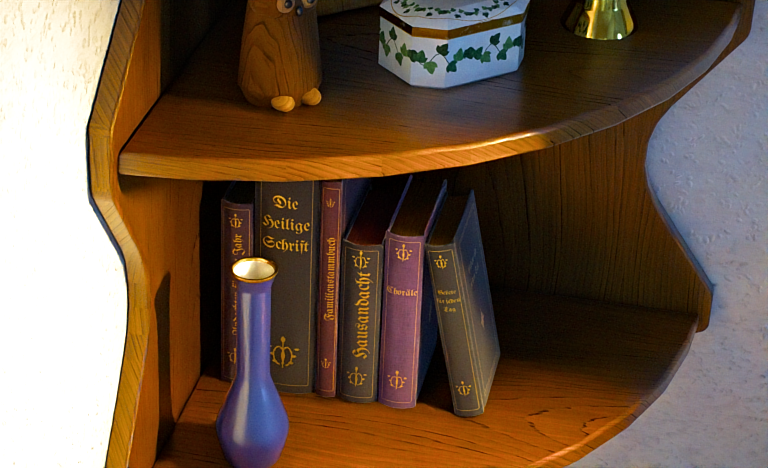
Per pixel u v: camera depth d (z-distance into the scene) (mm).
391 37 1424
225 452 1498
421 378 1605
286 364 1586
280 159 1311
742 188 1694
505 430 1566
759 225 1707
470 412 1574
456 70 1414
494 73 1437
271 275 1429
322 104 1388
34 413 1265
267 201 1518
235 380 1479
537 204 1720
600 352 1675
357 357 1570
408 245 1512
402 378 1572
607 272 1738
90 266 1342
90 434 1395
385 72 1441
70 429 1346
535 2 1574
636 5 1578
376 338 1563
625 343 1690
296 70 1365
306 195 1509
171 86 1403
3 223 1162
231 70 1432
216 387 1602
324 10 1520
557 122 1380
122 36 1316
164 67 1392
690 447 1830
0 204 1152
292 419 1566
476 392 1566
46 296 1258
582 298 1756
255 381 1470
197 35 1469
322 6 1520
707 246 1727
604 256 1731
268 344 1463
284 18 1346
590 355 1670
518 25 1430
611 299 1751
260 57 1359
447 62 1406
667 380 1652
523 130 1366
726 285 1742
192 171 1310
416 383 1578
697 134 1678
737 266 1731
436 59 1405
